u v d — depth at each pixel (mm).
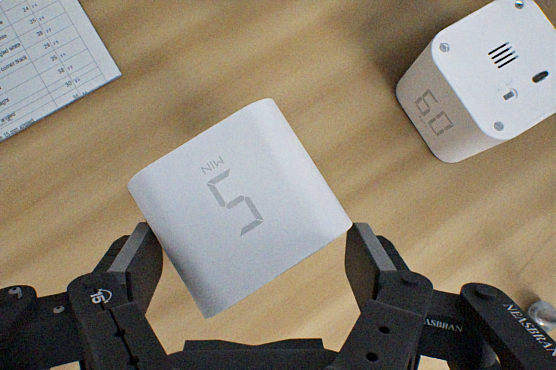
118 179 228
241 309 219
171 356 85
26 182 227
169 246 131
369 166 234
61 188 227
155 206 131
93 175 228
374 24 248
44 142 231
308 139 235
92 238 223
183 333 216
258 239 129
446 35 190
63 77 235
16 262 220
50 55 237
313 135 236
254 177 131
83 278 107
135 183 132
